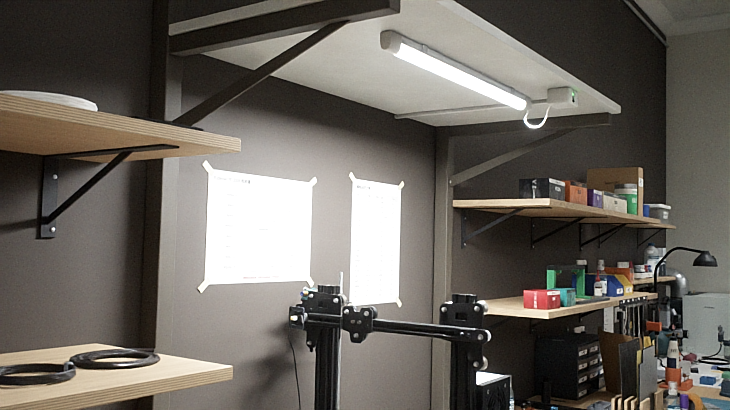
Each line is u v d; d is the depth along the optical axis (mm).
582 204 2156
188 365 921
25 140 879
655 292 2853
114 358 961
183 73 1248
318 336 1350
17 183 1000
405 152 1854
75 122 743
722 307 3668
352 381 1650
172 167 1168
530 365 2533
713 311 3691
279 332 1445
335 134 1608
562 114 1754
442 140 1962
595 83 3198
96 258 1102
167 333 1155
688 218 4250
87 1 1094
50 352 998
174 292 1226
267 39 1069
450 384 1189
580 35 3034
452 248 2061
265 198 1414
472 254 2166
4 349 982
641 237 3835
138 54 1170
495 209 2140
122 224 1141
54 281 1044
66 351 1011
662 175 4260
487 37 1132
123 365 882
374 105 1700
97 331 1101
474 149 2186
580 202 2143
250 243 1378
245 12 1061
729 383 2611
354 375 1656
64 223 1058
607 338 2599
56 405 722
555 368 2517
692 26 4277
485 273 2240
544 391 2342
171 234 1164
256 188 1393
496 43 1163
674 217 4295
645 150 3929
